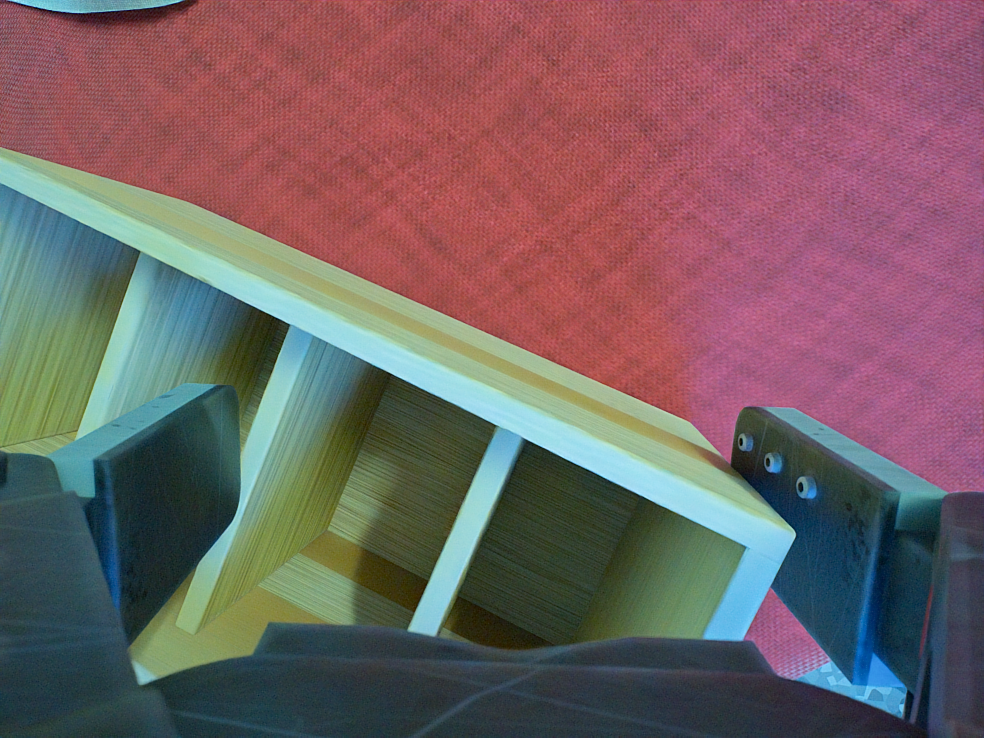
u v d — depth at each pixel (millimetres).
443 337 114
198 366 138
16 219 121
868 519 69
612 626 122
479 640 145
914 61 141
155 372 124
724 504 76
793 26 145
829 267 146
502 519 158
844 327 146
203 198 172
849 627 72
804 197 146
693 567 91
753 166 148
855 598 71
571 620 156
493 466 95
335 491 157
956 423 142
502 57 157
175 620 112
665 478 78
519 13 156
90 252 142
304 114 166
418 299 163
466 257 161
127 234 99
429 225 162
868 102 143
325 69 165
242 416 168
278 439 108
